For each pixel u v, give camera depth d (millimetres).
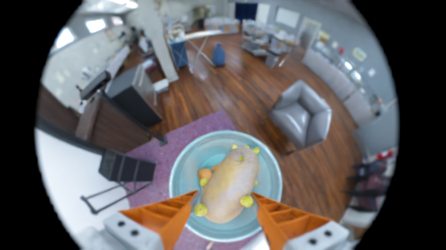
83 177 170
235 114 1611
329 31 1647
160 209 52
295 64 2694
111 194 285
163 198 406
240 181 86
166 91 1923
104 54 1998
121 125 784
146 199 392
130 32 4565
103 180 280
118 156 247
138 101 1017
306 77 2316
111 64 1866
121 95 811
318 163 1146
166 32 1844
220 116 633
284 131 1096
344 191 706
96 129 437
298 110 1045
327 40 2032
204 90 1883
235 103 1718
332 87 2119
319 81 2317
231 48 2971
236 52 2788
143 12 666
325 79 2270
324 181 982
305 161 1194
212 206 71
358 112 1341
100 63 1836
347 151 1139
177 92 1887
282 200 973
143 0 506
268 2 3174
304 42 3991
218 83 1977
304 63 2807
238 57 2592
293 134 990
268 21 4284
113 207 249
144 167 392
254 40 2257
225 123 609
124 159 272
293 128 983
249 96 1800
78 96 1012
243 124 1524
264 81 2037
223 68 2263
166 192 423
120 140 702
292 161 1218
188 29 4918
